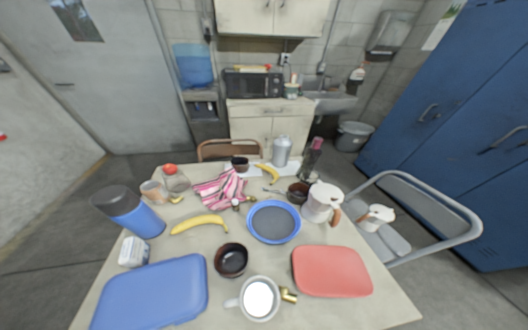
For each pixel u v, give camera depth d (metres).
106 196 0.356
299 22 1.149
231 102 1.362
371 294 0.365
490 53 0.830
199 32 1.331
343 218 0.588
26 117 1.268
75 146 1.634
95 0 1.060
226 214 0.588
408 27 1.451
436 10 1.361
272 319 0.361
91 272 0.954
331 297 0.396
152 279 0.364
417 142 1.206
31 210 1.232
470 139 0.936
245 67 1.313
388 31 1.448
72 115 1.645
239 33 1.157
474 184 0.942
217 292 0.398
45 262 0.991
